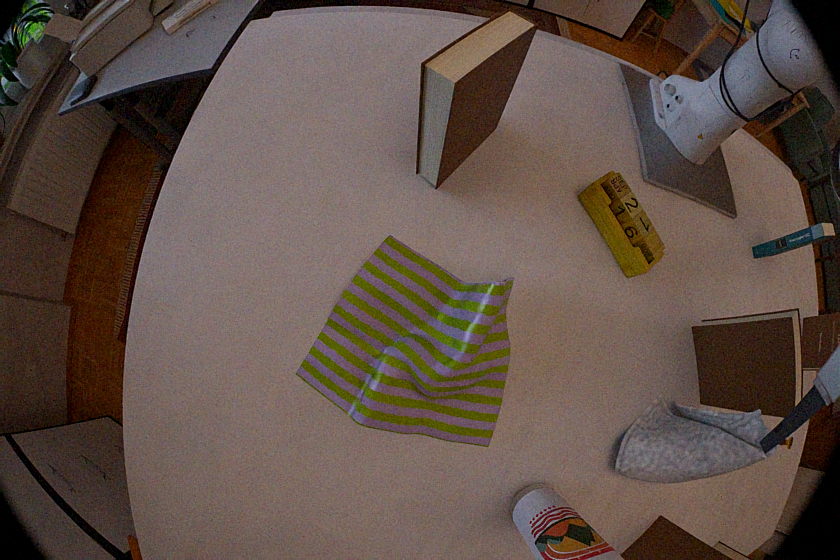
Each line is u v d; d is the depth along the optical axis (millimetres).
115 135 1412
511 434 352
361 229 407
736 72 233
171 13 666
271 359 372
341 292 390
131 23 570
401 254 395
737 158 452
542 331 379
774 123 1224
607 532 308
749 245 406
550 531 228
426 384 327
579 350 373
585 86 466
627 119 454
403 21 496
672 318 379
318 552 312
